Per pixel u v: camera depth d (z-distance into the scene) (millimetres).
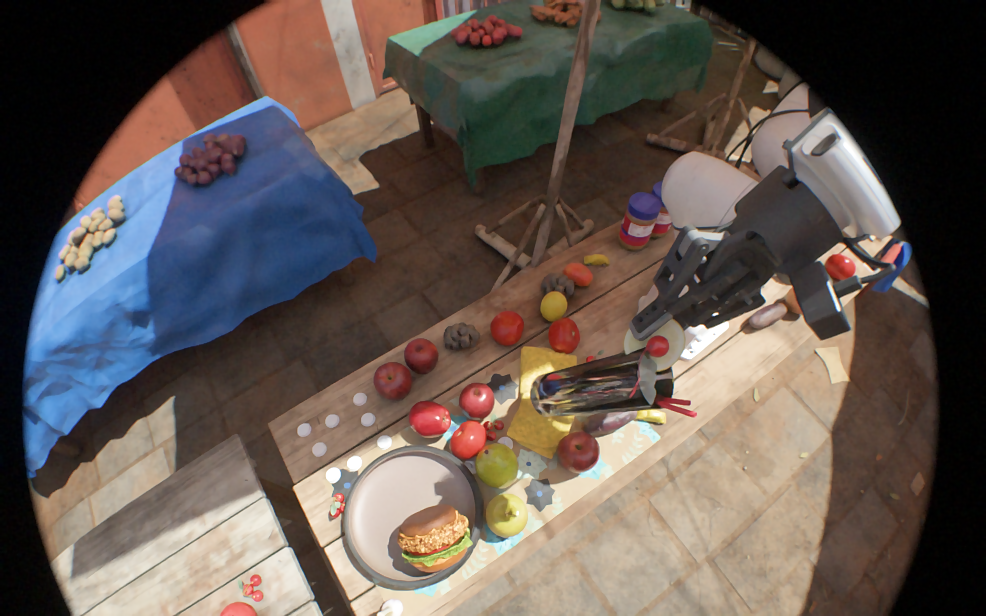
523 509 684
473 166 1846
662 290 318
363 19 2159
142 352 1441
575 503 751
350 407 856
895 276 1175
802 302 247
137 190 1395
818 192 238
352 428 836
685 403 353
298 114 2410
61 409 1344
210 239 1296
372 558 709
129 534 738
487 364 881
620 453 782
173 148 1492
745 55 1603
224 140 1380
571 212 1715
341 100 2494
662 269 314
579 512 744
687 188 572
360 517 741
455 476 762
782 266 269
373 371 887
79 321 1196
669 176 590
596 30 1711
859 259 1003
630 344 372
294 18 1906
